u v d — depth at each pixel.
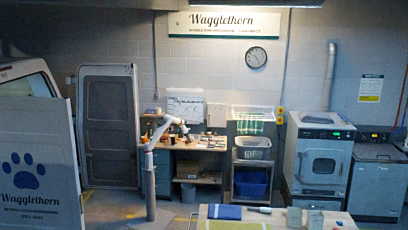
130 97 4.448
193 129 4.787
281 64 4.400
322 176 4.008
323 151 3.906
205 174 4.860
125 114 4.539
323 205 4.177
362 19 4.148
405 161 3.907
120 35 4.444
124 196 4.758
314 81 4.436
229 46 4.379
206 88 4.581
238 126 4.567
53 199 2.833
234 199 4.412
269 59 4.394
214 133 4.687
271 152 4.805
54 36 4.518
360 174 4.005
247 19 4.242
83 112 4.556
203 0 2.978
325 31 4.227
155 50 4.449
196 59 4.466
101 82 4.416
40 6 4.405
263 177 4.693
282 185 4.728
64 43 4.537
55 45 4.555
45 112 2.576
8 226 2.958
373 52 4.261
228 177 4.986
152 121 4.797
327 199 4.153
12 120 2.626
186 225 4.126
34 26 4.495
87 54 4.560
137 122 4.606
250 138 4.567
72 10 4.389
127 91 4.424
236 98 4.593
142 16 4.344
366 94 4.432
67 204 2.835
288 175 4.363
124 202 4.607
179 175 4.693
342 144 3.903
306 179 4.037
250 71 4.463
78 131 4.661
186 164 4.732
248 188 4.725
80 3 1.418
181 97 4.634
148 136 4.622
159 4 3.043
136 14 4.342
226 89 4.564
